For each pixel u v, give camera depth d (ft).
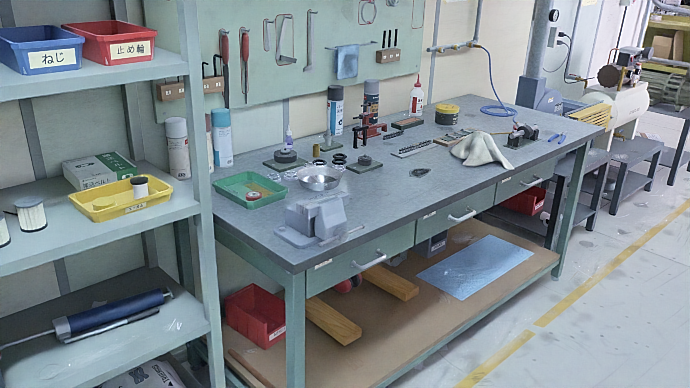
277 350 6.875
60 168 5.483
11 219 4.621
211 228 5.177
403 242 5.847
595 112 9.735
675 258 10.257
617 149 12.049
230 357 6.735
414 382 7.185
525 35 10.649
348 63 7.408
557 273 9.359
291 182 6.143
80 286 6.029
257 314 7.489
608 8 12.747
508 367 7.493
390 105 8.593
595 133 8.149
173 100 5.995
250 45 6.435
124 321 5.454
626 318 8.560
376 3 7.593
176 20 5.732
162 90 5.753
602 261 10.078
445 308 7.766
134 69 4.211
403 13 8.022
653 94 13.565
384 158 6.899
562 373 7.422
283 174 6.340
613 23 13.191
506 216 10.570
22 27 4.406
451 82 9.494
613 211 11.763
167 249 6.642
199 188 4.945
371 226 5.270
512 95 11.037
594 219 10.996
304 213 4.698
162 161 6.223
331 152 7.031
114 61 4.294
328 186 5.866
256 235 5.043
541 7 8.994
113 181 5.240
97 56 4.305
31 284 5.655
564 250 9.192
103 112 5.596
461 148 6.948
